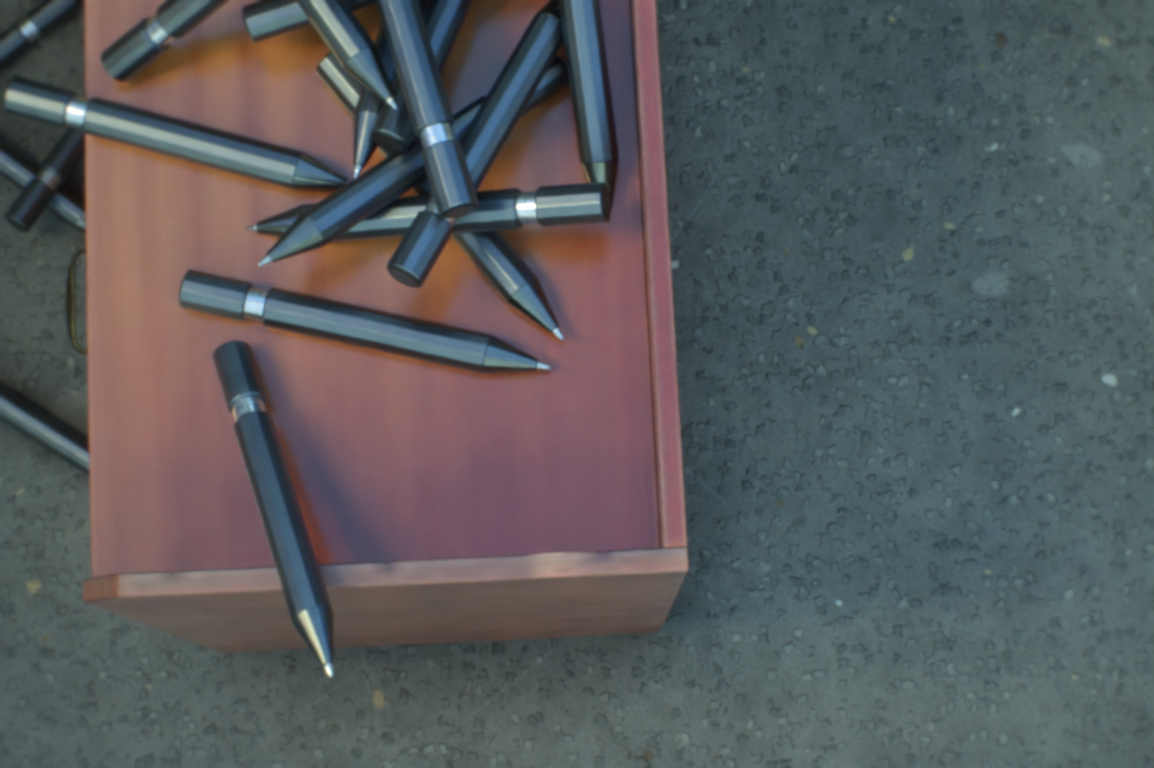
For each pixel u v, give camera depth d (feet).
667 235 2.640
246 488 2.693
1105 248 3.714
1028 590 3.625
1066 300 3.700
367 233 2.689
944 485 3.652
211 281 2.691
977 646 3.610
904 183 3.732
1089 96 3.755
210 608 2.773
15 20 3.779
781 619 3.618
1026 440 3.663
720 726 3.591
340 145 2.760
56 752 3.585
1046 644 3.611
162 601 2.649
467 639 3.558
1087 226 3.720
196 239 2.741
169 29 2.690
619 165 2.755
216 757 3.584
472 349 2.675
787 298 3.701
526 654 3.610
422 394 2.711
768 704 3.597
